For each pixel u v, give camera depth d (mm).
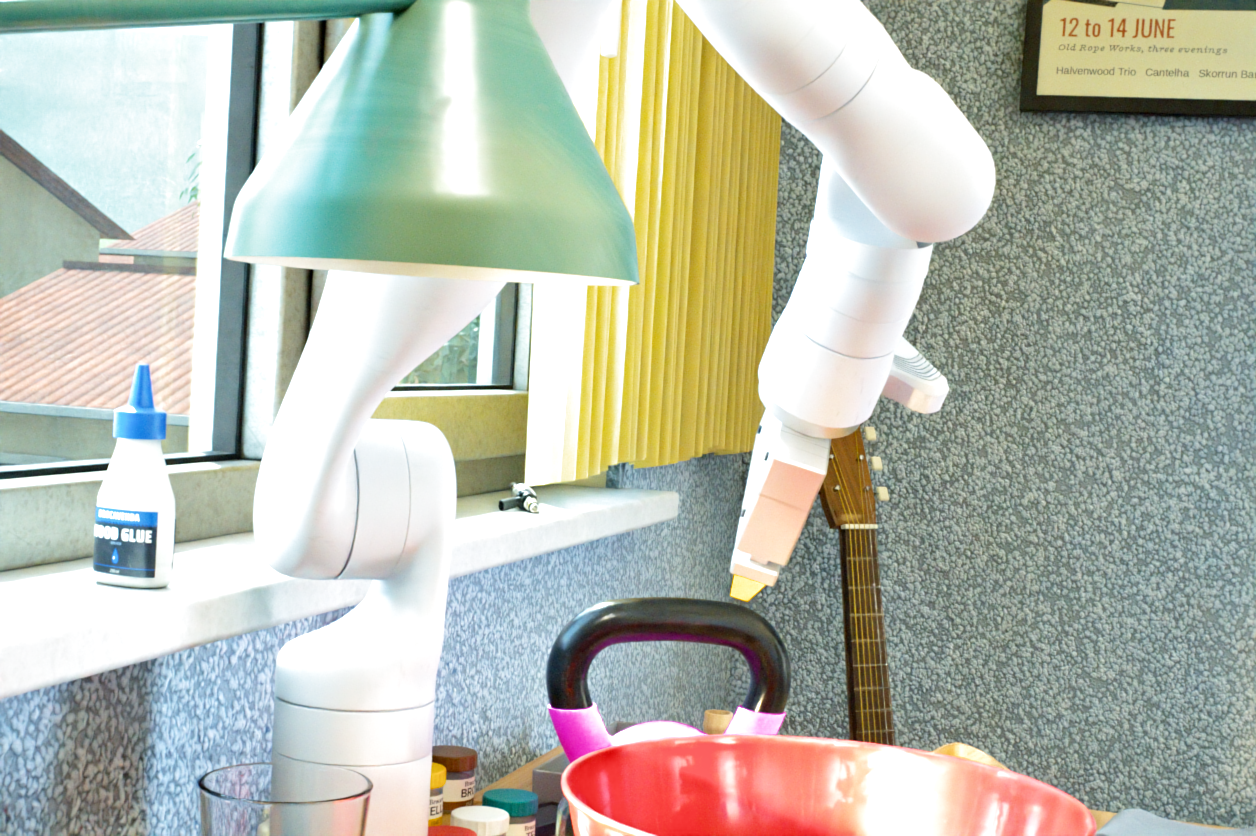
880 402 2448
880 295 1066
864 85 960
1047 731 2390
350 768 1033
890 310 1074
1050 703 2389
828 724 2477
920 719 2439
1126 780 2362
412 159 593
